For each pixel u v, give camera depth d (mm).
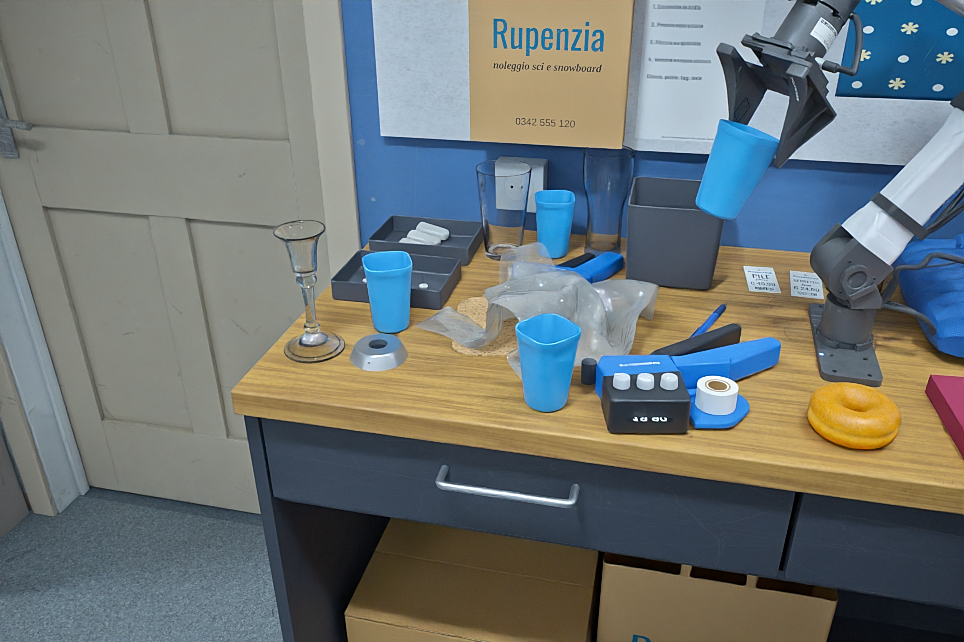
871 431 855
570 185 1395
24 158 1768
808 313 1156
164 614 1834
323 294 1226
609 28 1173
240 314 1845
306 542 1225
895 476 837
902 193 958
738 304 1184
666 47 1238
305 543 1222
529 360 913
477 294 1222
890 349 1066
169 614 1834
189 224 1762
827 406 882
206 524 2093
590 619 1428
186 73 1601
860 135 1232
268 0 1494
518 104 1255
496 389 990
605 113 1230
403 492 1029
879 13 1042
